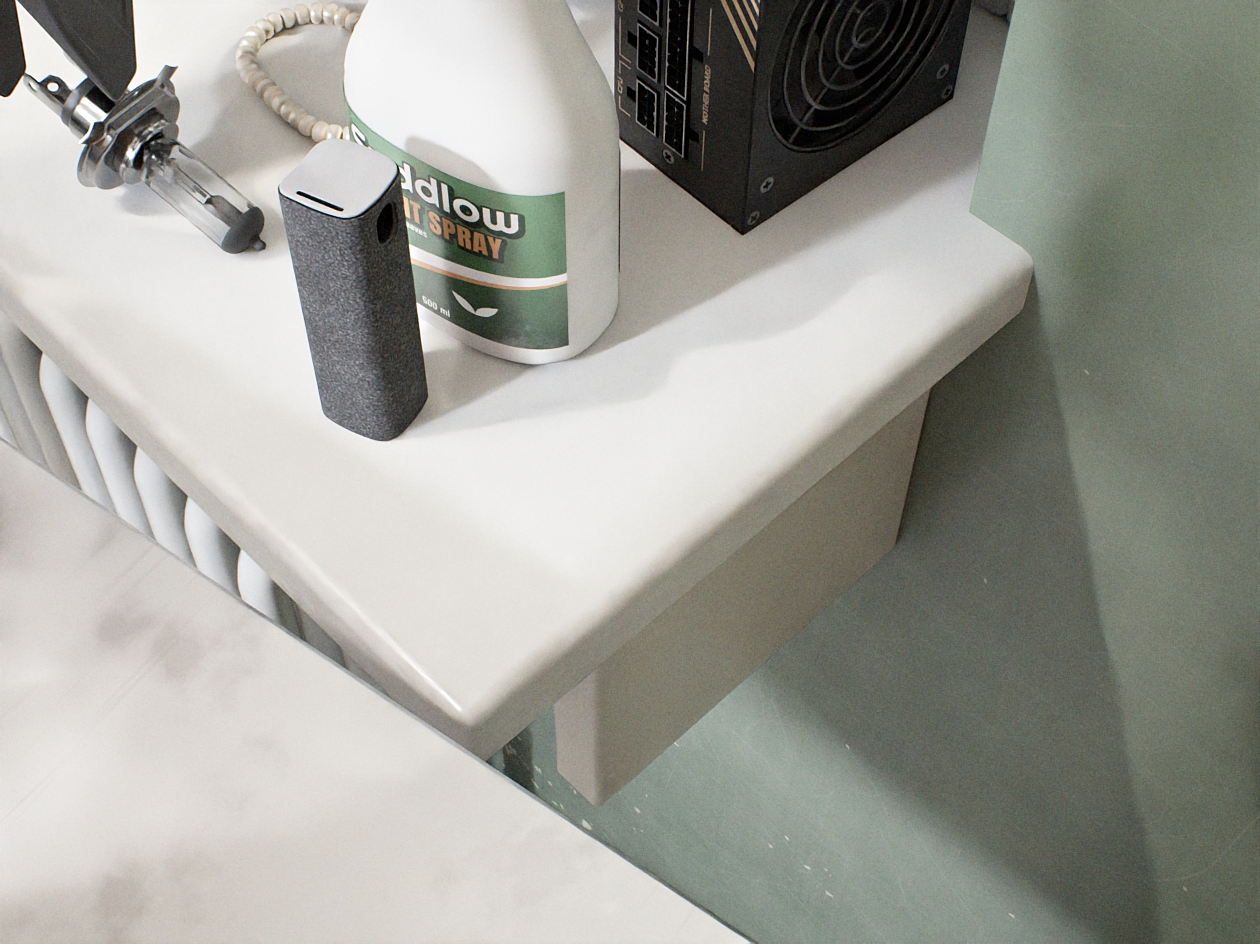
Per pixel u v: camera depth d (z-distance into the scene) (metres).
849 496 0.643
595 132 0.467
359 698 0.417
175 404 0.518
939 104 0.599
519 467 0.506
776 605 0.656
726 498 0.502
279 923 0.383
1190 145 0.486
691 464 0.508
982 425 0.632
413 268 0.516
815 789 0.919
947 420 0.646
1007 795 0.772
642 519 0.496
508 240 0.483
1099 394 0.575
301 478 0.503
